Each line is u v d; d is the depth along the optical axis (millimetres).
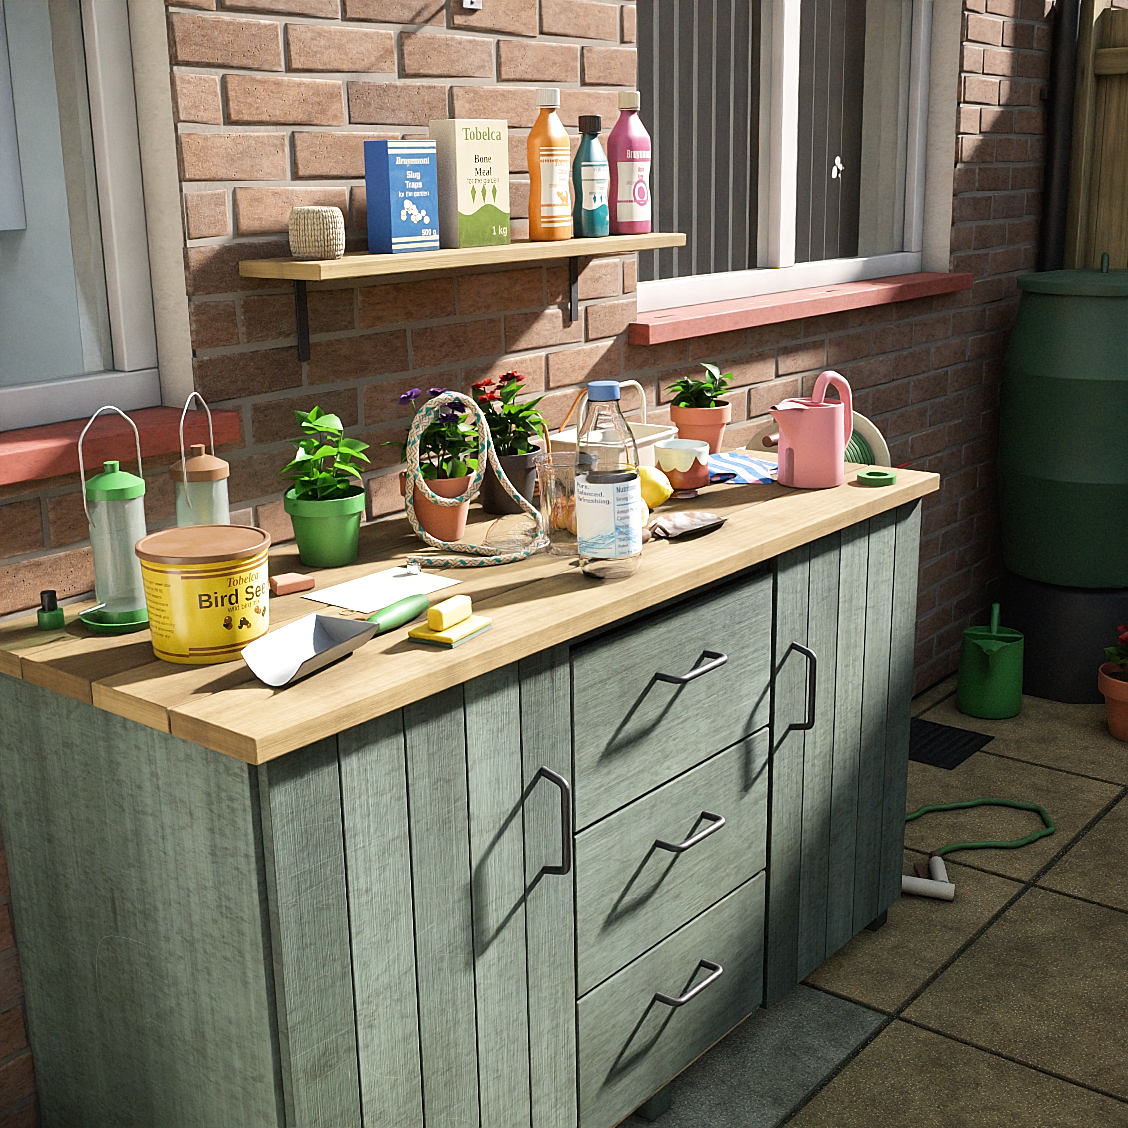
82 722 1697
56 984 1882
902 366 3706
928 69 3759
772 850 2396
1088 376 3755
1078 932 2826
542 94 2350
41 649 1743
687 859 2190
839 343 3434
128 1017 1782
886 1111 2305
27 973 1927
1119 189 4208
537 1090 1978
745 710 2255
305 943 1590
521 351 2559
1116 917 2879
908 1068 2413
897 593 2612
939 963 2728
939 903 2948
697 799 2185
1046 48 4101
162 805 1628
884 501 2464
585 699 1923
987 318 4070
